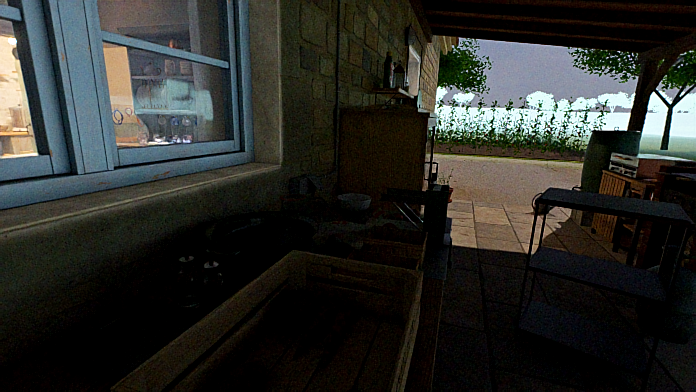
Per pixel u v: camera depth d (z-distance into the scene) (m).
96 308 0.655
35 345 0.562
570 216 4.694
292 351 0.566
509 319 2.210
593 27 4.039
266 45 1.187
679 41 3.593
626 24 3.503
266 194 1.197
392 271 0.646
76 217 0.604
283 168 1.296
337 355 0.560
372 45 2.295
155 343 0.560
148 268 0.767
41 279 0.560
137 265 0.739
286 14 1.203
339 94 1.791
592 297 2.532
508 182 7.314
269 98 1.228
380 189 1.837
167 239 0.800
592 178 4.197
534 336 1.910
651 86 4.108
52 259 0.572
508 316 2.243
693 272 1.992
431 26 5.120
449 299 2.432
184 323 0.616
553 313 2.118
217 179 0.946
